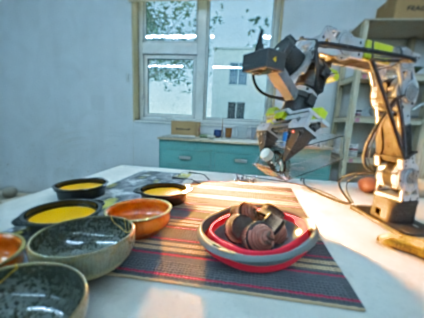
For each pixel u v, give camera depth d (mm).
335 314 345
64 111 2894
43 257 327
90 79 2773
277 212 563
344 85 2414
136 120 2770
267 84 2653
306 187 1051
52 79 2838
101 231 477
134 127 2808
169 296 364
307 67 478
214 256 463
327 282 410
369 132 2463
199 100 2762
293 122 459
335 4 2294
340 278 423
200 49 2656
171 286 386
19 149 3080
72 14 2662
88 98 2820
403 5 1908
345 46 428
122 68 2697
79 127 2906
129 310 334
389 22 1932
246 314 337
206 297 366
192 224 612
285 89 473
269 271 426
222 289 380
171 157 2288
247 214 554
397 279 434
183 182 1034
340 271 444
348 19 2302
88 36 2683
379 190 719
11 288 308
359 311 353
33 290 316
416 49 2270
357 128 2472
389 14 1990
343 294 383
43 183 3125
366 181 1002
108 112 2818
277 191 958
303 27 2368
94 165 2973
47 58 2798
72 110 2877
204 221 542
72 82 2811
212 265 442
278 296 371
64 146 2982
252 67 427
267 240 436
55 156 3026
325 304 359
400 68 552
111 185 931
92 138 2909
